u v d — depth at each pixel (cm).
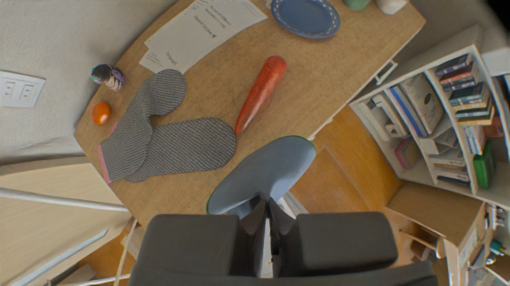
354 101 91.7
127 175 34.6
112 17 19.8
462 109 28.2
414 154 91.0
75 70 23.5
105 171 35.2
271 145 20.2
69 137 36.3
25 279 41.2
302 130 30.2
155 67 29.7
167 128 31.9
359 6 19.4
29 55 11.0
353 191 112.3
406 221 111.4
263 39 26.8
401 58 56.1
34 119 21.8
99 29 20.0
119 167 34.0
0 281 23.2
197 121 31.2
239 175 17.5
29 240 35.7
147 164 33.7
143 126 32.0
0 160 17.2
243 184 15.3
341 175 111.0
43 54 13.7
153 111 28.8
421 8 20.8
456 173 47.8
